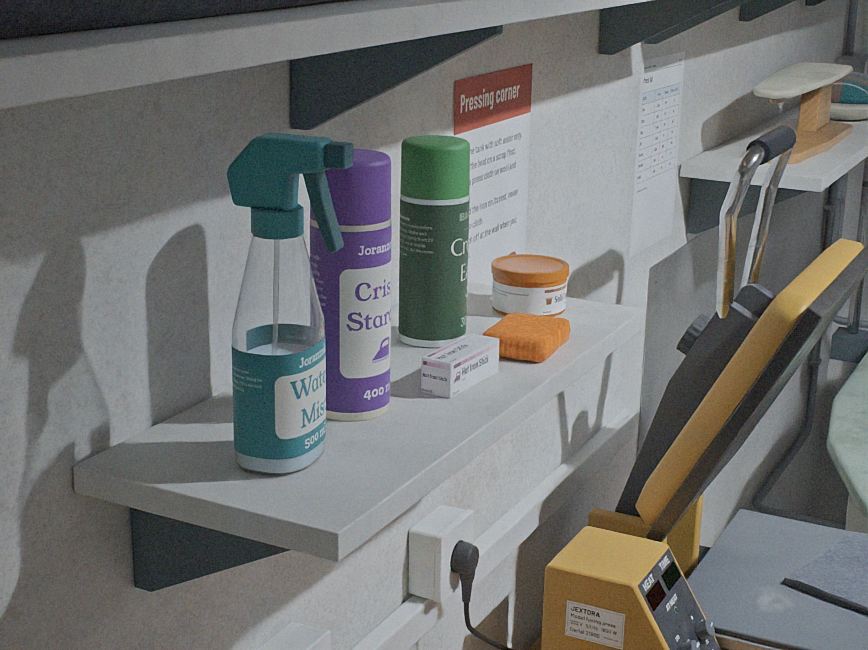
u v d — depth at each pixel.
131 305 1.079
